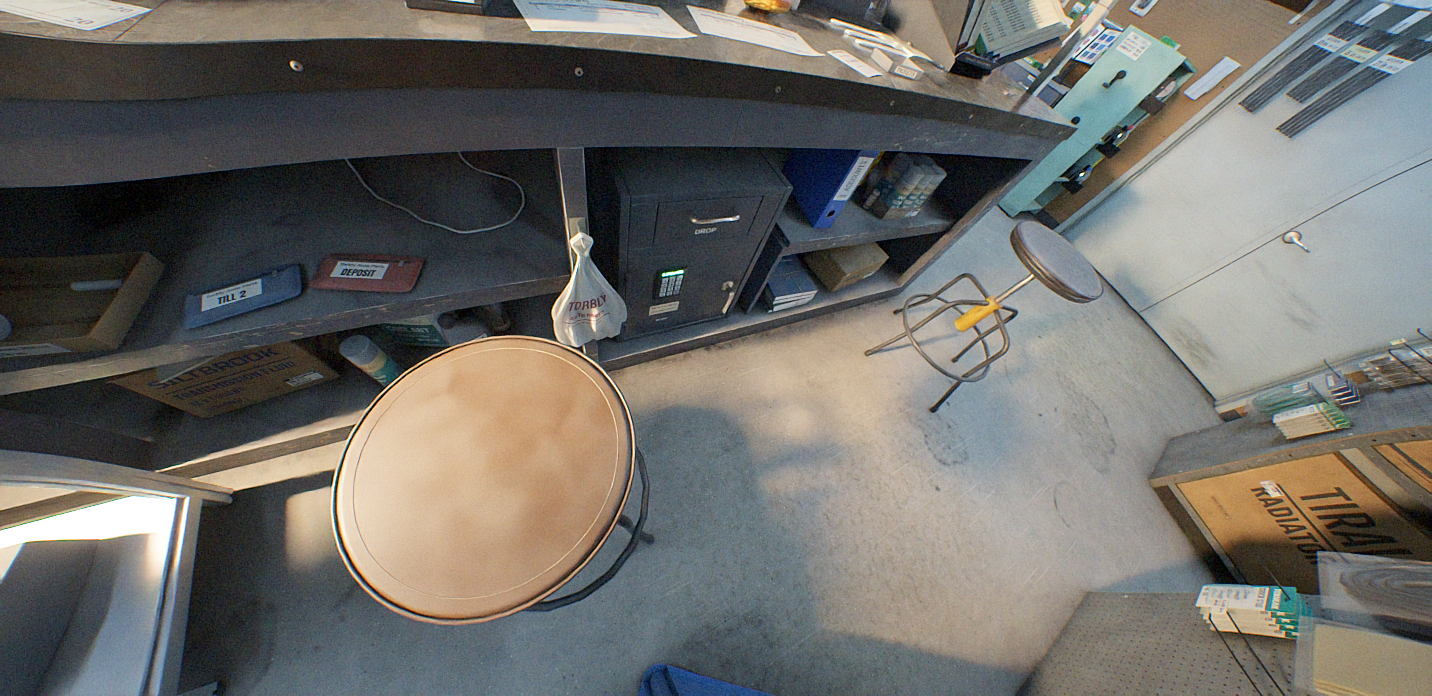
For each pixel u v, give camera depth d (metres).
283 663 0.632
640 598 0.898
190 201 0.645
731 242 0.968
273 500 0.781
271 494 0.786
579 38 0.416
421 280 0.702
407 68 0.346
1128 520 1.456
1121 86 2.074
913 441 1.395
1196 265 2.277
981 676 0.974
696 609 0.916
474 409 0.424
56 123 0.245
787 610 0.966
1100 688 0.824
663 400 1.223
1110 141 2.338
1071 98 2.336
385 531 0.335
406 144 0.411
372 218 0.750
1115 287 2.760
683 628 0.885
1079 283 0.982
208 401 0.720
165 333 0.508
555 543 0.373
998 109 0.830
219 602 0.646
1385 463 0.963
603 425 0.457
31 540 0.520
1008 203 2.894
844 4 0.966
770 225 0.973
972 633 1.041
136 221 0.587
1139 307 2.635
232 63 0.273
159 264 0.550
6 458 0.403
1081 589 1.212
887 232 1.294
